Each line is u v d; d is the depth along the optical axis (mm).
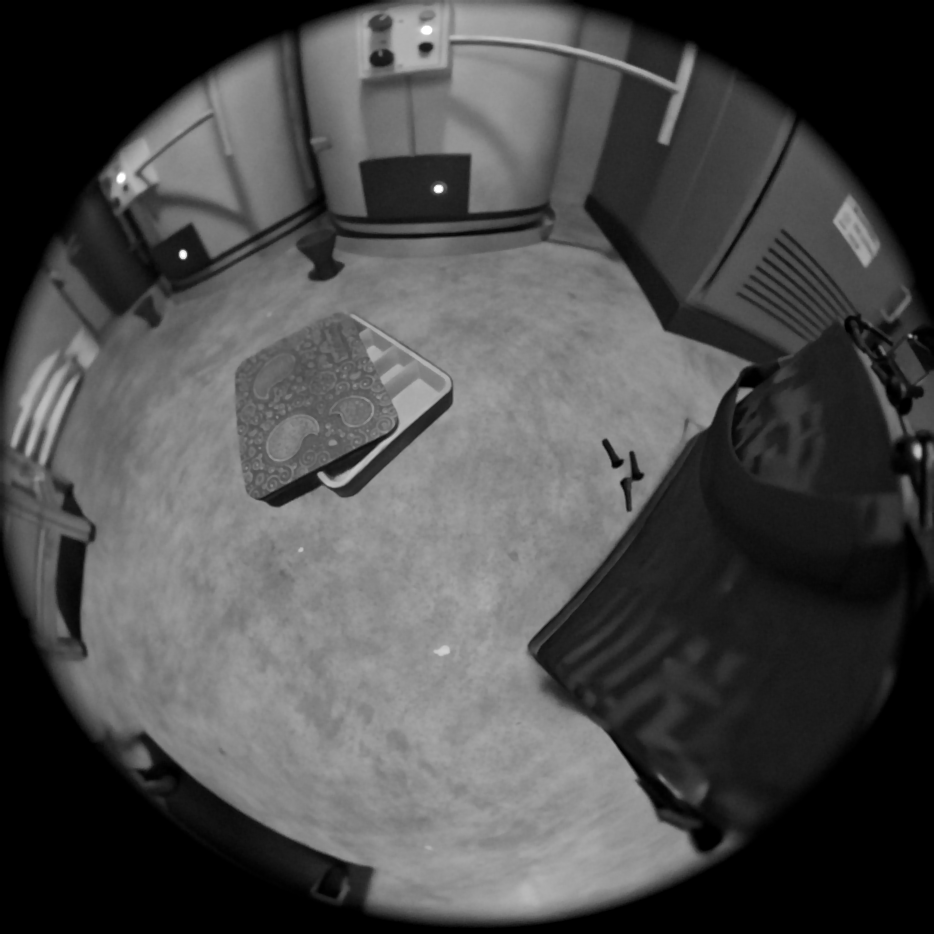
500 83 177
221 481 314
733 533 118
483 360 410
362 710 220
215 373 392
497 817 154
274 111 192
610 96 317
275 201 444
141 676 151
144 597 219
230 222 392
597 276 547
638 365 432
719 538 135
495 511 323
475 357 412
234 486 313
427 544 305
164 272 385
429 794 172
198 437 338
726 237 252
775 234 186
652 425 384
